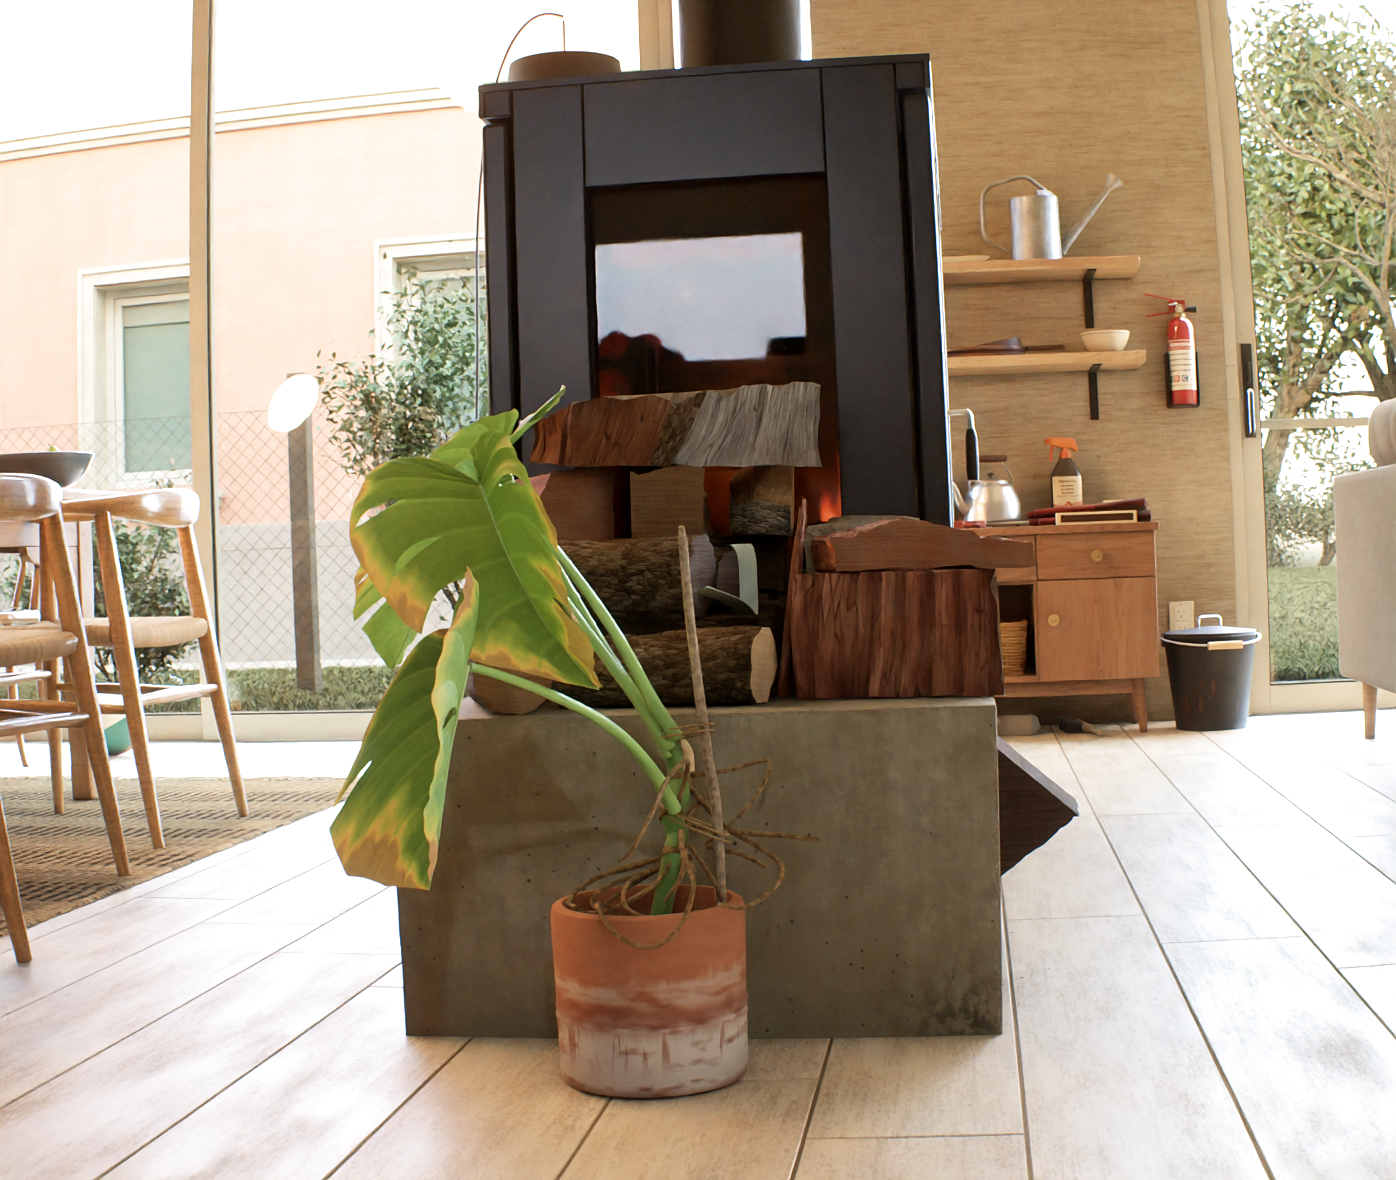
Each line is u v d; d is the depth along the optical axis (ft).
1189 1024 6.556
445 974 6.902
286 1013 7.296
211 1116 5.819
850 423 8.592
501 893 6.868
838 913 6.698
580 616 6.358
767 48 10.296
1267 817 11.448
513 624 5.831
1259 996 6.880
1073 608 17.075
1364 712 15.455
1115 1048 6.312
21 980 7.848
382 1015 7.258
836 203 8.591
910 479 8.557
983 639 7.035
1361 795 12.119
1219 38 18.163
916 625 7.058
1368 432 15.109
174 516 12.449
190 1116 5.813
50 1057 6.523
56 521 10.621
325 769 16.709
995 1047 6.444
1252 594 18.188
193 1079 6.274
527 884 6.854
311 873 10.847
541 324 8.787
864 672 7.113
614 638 6.297
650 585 7.276
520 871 6.857
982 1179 5.019
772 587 8.140
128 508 11.955
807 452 8.080
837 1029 6.702
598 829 6.817
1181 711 17.154
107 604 11.794
